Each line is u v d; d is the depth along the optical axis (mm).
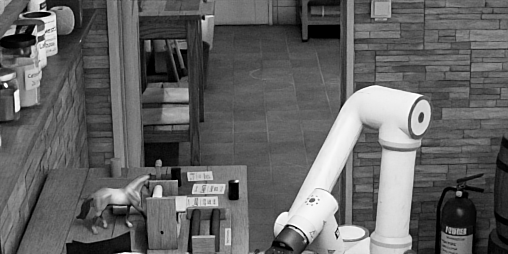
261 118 7262
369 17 4869
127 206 3444
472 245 4916
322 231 3028
